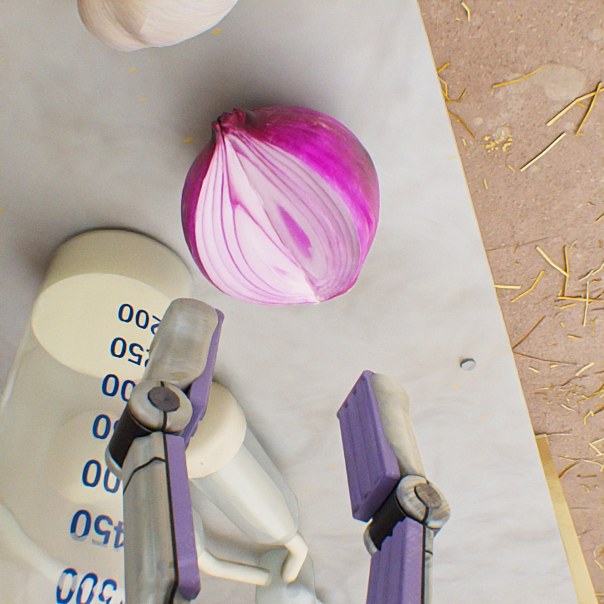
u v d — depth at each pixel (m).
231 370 0.370
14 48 0.248
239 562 0.522
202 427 0.345
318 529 0.489
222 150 0.231
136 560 0.107
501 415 0.401
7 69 0.253
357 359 0.365
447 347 0.360
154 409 0.127
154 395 0.129
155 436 0.123
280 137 0.224
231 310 0.339
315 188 0.227
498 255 1.306
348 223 0.229
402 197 0.295
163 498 0.112
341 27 0.244
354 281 0.267
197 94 0.261
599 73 1.059
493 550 0.515
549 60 1.043
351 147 0.234
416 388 0.383
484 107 1.095
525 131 1.126
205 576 0.537
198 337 0.152
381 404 0.164
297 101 0.263
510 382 0.380
